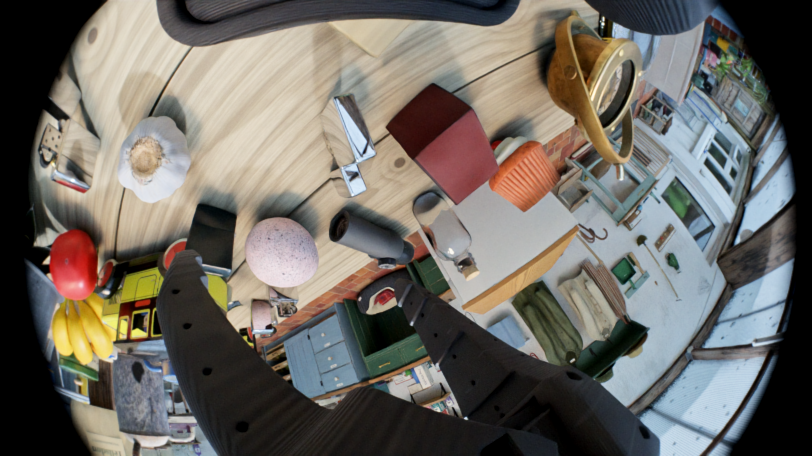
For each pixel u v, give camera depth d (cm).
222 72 7.4
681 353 83.3
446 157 13.6
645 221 149.1
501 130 20.4
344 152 11.2
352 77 11.5
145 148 5.3
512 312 187.0
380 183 19.8
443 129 11.9
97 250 6.5
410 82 13.3
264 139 12.0
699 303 86.9
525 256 81.7
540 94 18.0
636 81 10.1
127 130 5.2
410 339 170.7
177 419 42.2
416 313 7.8
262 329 17.6
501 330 176.8
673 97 78.5
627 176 172.3
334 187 17.9
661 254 130.1
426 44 11.3
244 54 7.4
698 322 81.2
